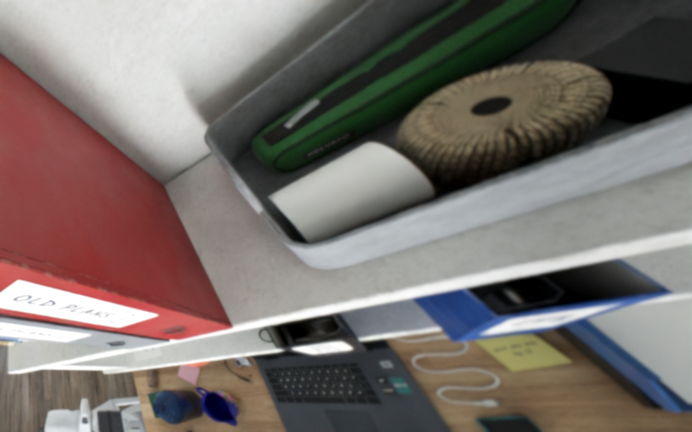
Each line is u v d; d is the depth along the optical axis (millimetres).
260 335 592
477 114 173
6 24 250
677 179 152
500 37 191
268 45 278
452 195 161
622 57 154
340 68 265
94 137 328
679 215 149
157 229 307
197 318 252
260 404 876
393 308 456
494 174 179
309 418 769
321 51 251
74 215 195
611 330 471
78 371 2508
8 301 174
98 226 212
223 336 652
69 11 244
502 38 191
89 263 176
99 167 284
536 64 161
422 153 192
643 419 462
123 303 195
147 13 248
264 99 288
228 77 304
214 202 371
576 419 503
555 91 153
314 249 208
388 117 241
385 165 203
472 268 196
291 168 294
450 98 184
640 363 426
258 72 301
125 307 203
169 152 396
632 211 159
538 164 142
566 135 153
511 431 542
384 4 223
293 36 272
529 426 530
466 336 339
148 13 248
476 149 171
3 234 137
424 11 228
